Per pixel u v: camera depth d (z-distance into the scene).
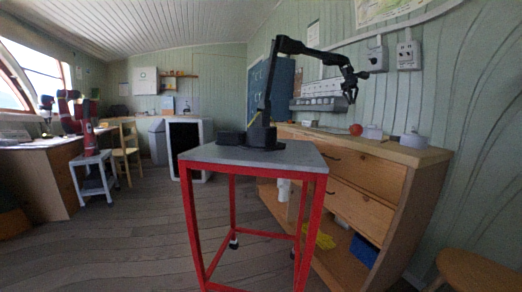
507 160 0.465
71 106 1.855
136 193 1.832
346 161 0.710
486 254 0.514
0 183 0.903
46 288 0.660
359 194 0.649
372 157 0.586
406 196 0.463
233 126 4.205
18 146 0.940
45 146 0.973
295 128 1.068
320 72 1.511
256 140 0.639
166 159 2.923
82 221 1.166
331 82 1.399
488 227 0.504
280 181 1.810
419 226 0.629
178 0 1.658
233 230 1.083
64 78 1.720
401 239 0.555
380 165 0.556
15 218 0.952
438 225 0.676
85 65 2.055
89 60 2.141
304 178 0.465
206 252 1.113
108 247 0.980
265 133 0.630
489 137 0.493
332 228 1.211
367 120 1.139
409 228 0.560
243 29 3.057
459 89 0.556
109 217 1.320
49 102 1.279
